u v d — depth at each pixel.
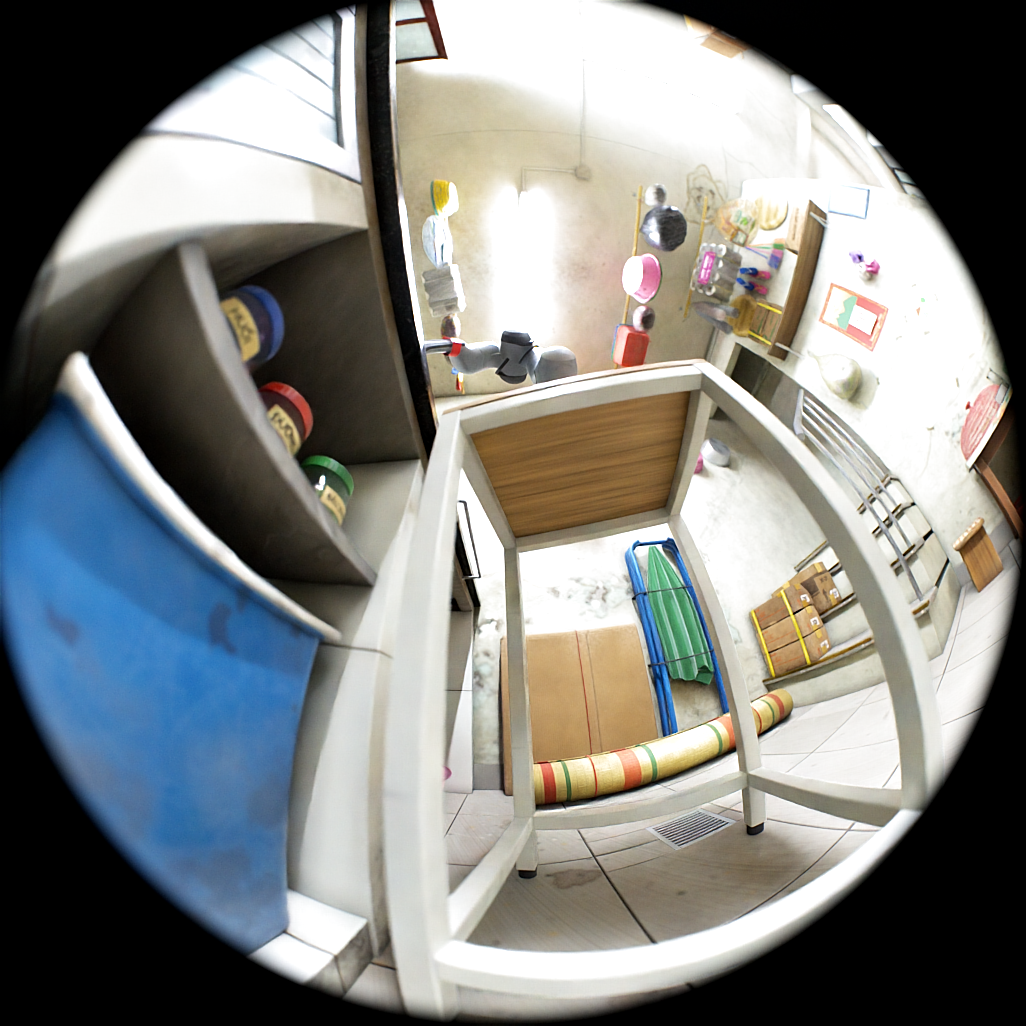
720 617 0.388
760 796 0.156
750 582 1.126
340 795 0.147
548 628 1.088
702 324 1.835
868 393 0.592
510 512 0.573
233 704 0.098
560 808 0.465
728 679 0.318
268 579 0.311
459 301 1.393
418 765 0.120
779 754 0.314
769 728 0.519
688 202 1.021
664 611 1.031
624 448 0.449
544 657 0.935
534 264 1.601
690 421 0.383
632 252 1.458
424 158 0.894
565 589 1.206
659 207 0.853
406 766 0.120
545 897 0.129
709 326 1.836
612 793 0.507
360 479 0.445
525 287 1.701
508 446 0.443
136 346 0.059
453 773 0.660
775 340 1.093
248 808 0.063
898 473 0.472
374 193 0.179
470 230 1.382
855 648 0.364
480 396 2.457
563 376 0.636
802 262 0.631
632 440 0.436
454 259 1.550
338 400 0.373
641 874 0.138
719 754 0.495
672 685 0.867
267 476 0.164
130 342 0.054
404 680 0.161
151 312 0.051
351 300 0.263
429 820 0.098
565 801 0.489
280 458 0.162
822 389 0.928
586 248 1.479
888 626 0.063
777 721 0.500
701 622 1.005
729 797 0.258
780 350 1.135
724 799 0.260
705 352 2.045
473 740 0.782
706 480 1.664
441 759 0.139
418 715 0.143
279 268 0.203
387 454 0.465
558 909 0.100
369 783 0.165
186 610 0.084
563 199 1.187
